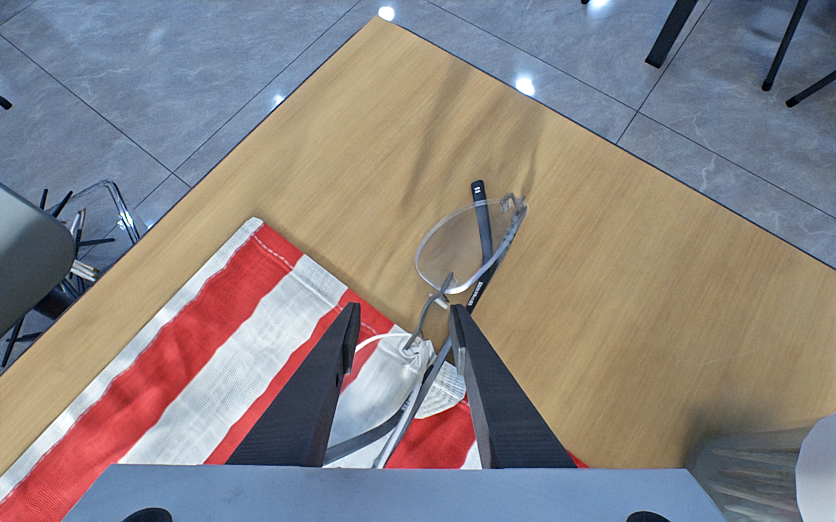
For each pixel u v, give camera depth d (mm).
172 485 60
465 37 1269
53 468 164
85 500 57
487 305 186
